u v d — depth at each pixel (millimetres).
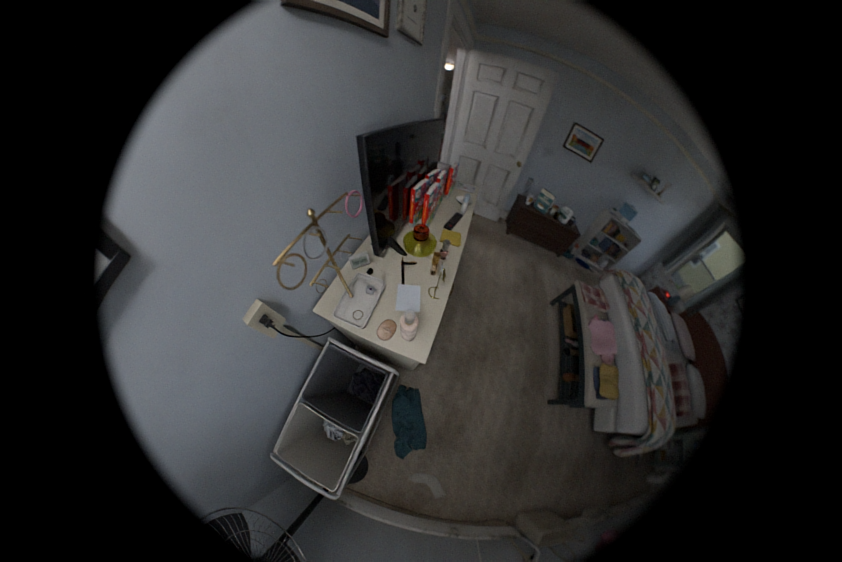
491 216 2323
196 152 98
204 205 149
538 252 2096
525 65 740
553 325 1485
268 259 332
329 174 417
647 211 1144
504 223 2374
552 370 1223
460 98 1275
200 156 108
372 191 416
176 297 131
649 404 440
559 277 1877
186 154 85
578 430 877
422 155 633
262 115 165
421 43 351
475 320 1471
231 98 98
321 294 599
